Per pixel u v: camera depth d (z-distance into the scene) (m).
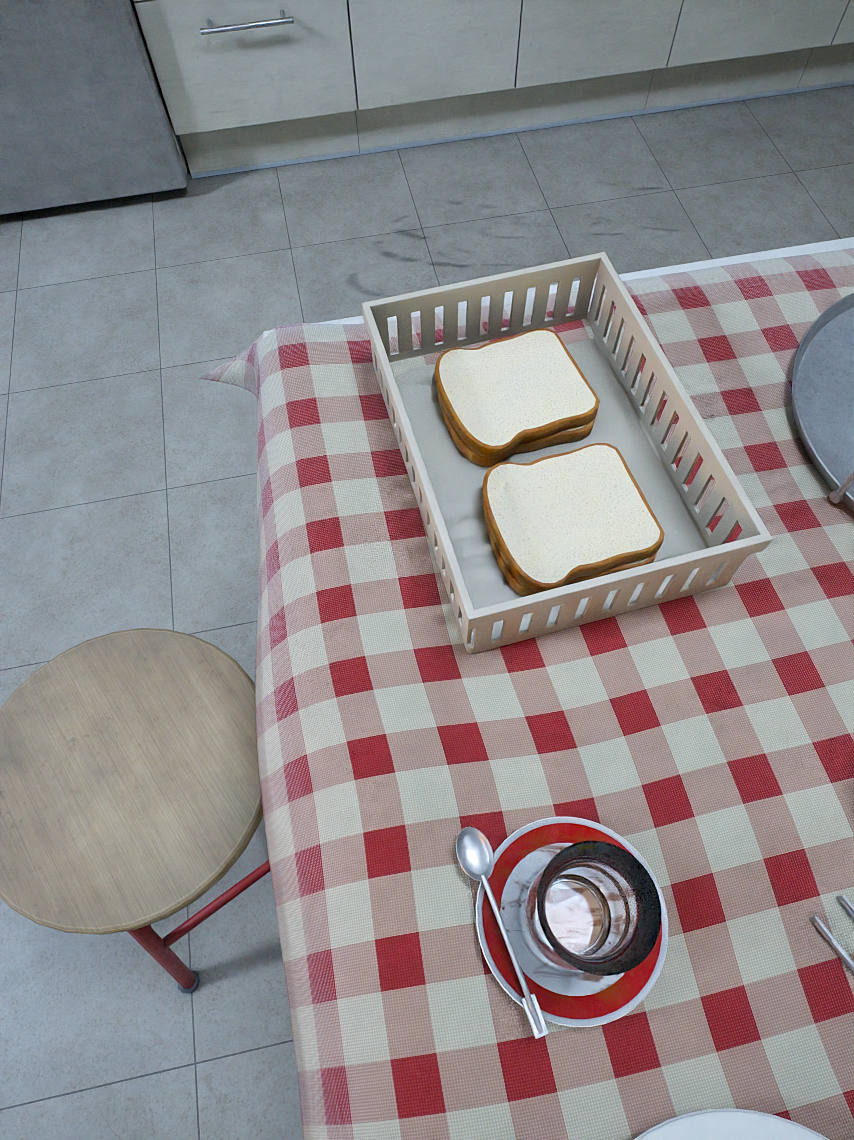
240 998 1.066
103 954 1.095
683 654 0.514
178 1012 1.059
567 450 0.593
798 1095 0.395
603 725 0.491
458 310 0.674
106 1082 1.021
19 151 1.710
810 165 1.934
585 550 0.520
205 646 0.838
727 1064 0.402
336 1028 0.421
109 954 1.095
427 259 1.790
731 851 0.453
